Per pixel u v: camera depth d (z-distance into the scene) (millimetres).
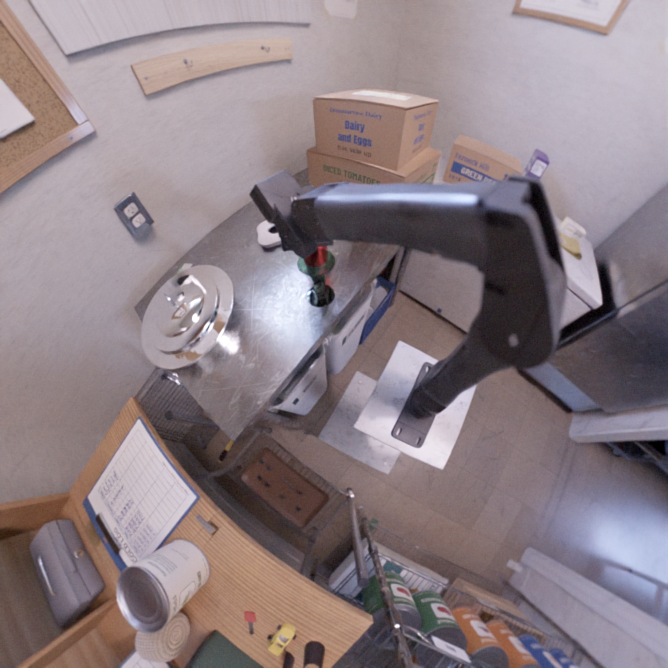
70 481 340
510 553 784
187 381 468
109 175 314
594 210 682
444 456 417
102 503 261
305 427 1237
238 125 508
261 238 626
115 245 428
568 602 394
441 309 1408
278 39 350
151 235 518
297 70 482
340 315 552
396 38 598
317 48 452
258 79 427
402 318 1520
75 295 377
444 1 397
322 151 544
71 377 436
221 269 553
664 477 742
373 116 385
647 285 400
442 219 129
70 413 457
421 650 258
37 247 247
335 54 511
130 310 575
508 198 92
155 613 127
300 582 238
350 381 1349
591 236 780
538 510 880
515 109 622
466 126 859
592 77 331
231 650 158
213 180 587
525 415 1184
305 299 554
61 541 183
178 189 505
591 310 692
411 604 336
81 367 463
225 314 491
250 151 618
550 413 1165
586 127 469
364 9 408
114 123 252
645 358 479
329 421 1239
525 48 398
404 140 420
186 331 461
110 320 516
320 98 393
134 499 278
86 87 171
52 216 249
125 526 249
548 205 100
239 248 642
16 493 199
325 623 199
